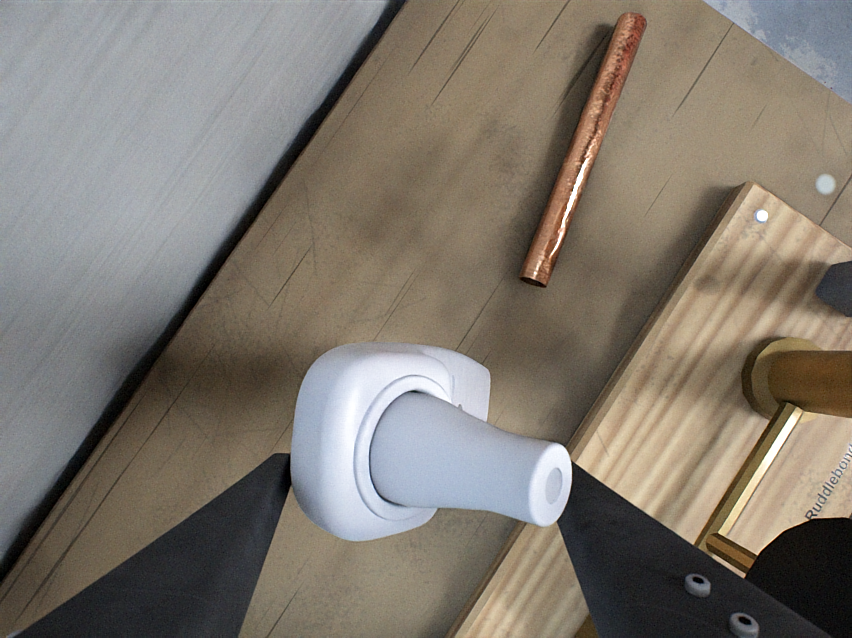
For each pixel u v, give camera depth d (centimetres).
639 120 29.7
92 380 25.6
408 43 29.1
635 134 29.7
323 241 28.6
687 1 30.0
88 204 17.9
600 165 29.5
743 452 27.7
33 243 16.7
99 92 15.5
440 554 28.5
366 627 28.2
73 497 27.6
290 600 28.0
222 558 8.3
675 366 27.6
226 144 23.6
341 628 28.1
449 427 9.7
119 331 25.1
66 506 27.6
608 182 29.5
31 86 13.4
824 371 23.5
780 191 30.0
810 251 28.2
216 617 7.4
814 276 28.1
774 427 25.7
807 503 27.8
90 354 23.9
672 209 29.7
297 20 22.7
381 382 10.4
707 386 27.7
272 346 28.3
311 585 28.1
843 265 27.0
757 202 28.1
